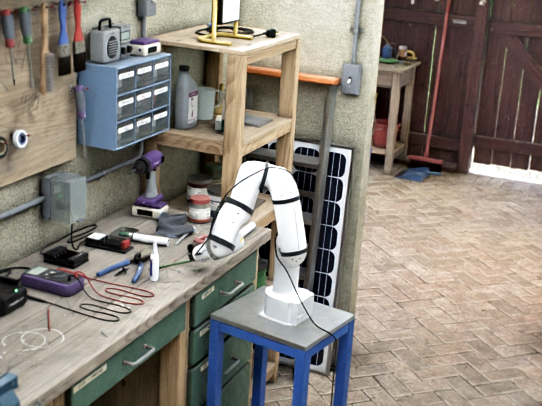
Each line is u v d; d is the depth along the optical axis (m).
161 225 3.419
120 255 3.192
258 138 3.683
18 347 2.544
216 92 4.078
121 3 3.411
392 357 4.639
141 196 3.556
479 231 6.434
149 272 3.072
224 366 3.371
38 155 3.051
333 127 4.246
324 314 3.182
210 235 2.989
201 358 3.217
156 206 3.529
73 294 2.871
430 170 7.666
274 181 2.926
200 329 3.134
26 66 2.919
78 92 3.124
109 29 3.223
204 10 3.990
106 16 3.340
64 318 2.724
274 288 3.118
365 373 4.471
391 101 7.415
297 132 4.319
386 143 7.519
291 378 4.386
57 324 2.685
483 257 5.980
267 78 4.316
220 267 3.163
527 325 5.074
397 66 7.444
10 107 2.883
